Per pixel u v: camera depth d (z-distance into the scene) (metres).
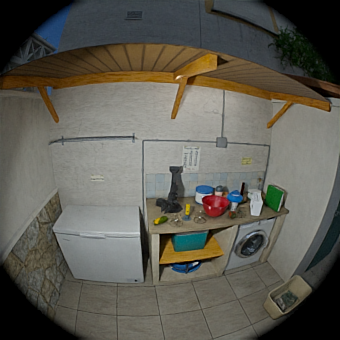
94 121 1.757
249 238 1.780
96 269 1.592
